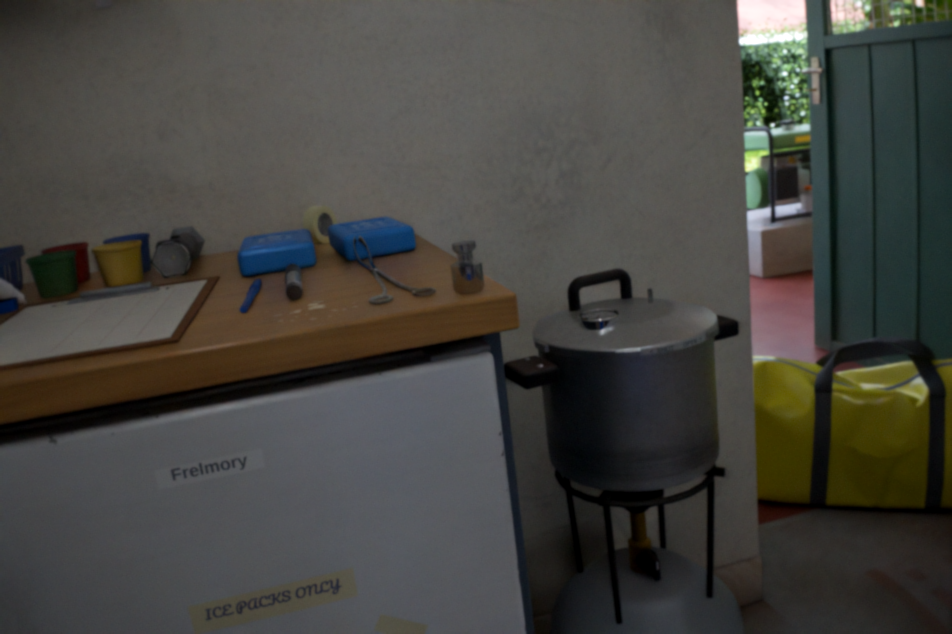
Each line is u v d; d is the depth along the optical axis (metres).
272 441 0.711
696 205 1.435
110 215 1.197
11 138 1.140
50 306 0.927
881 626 1.500
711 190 1.436
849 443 1.875
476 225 1.341
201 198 1.225
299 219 1.267
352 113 1.254
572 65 1.326
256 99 1.215
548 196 1.362
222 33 1.184
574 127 1.348
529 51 1.303
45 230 1.178
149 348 0.687
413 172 1.296
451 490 0.764
